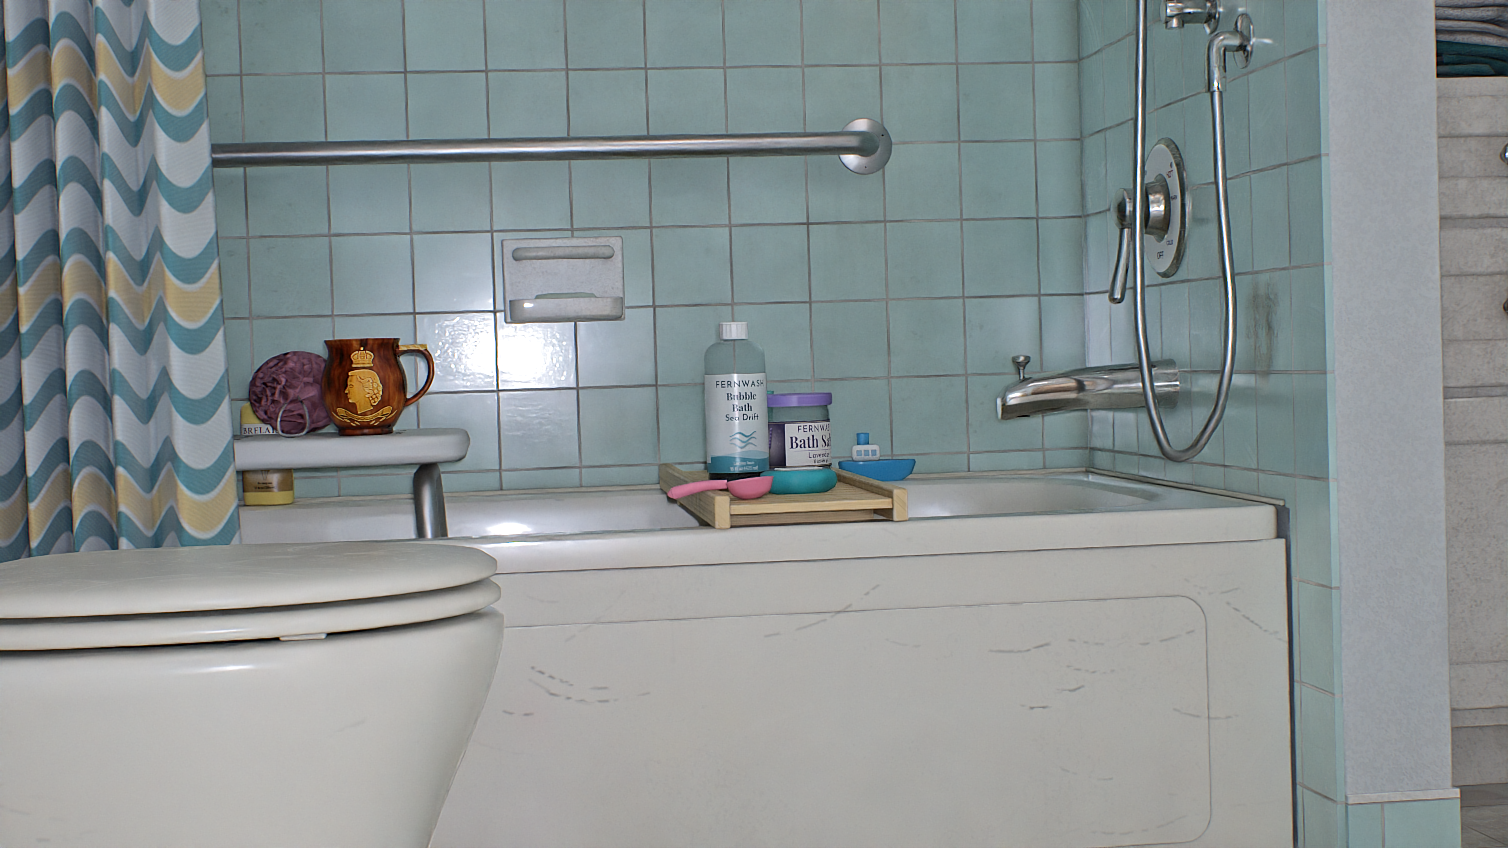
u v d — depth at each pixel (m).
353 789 1.494
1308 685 2.174
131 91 2.030
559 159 2.797
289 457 2.310
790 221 2.896
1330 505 2.100
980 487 2.839
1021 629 2.180
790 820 2.156
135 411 2.011
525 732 2.121
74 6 1.992
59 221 1.958
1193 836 2.208
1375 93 2.095
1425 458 2.111
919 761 2.170
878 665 2.163
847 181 2.904
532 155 2.786
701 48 2.875
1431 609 2.116
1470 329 2.570
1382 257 2.100
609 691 2.130
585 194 2.861
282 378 2.453
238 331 2.810
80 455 1.978
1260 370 2.278
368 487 2.836
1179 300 2.539
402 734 1.504
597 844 2.132
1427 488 2.112
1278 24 2.191
